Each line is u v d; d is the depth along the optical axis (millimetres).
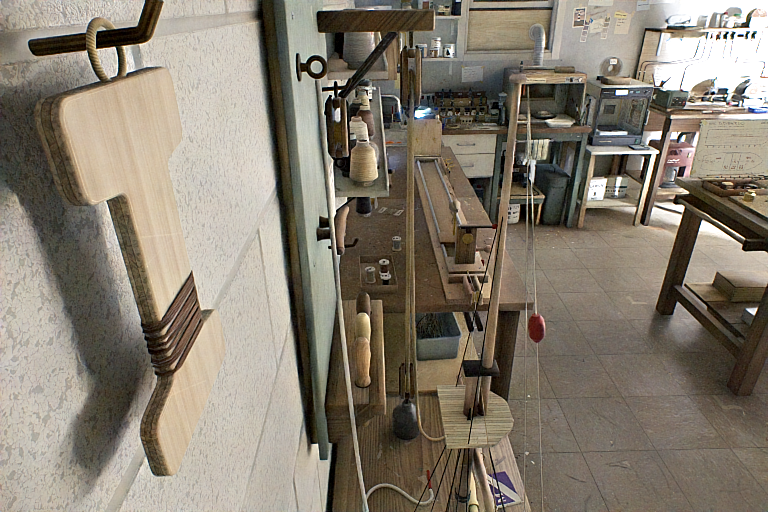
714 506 1784
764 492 1832
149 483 277
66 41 182
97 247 230
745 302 2568
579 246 3664
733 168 2522
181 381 238
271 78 607
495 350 1570
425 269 1602
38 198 191
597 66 3987
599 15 3815
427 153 2659
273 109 641
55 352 199
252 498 497
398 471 1224
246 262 492
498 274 512
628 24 3848
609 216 4159
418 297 1451
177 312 235
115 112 183
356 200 1983
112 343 241
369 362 871
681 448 2015
